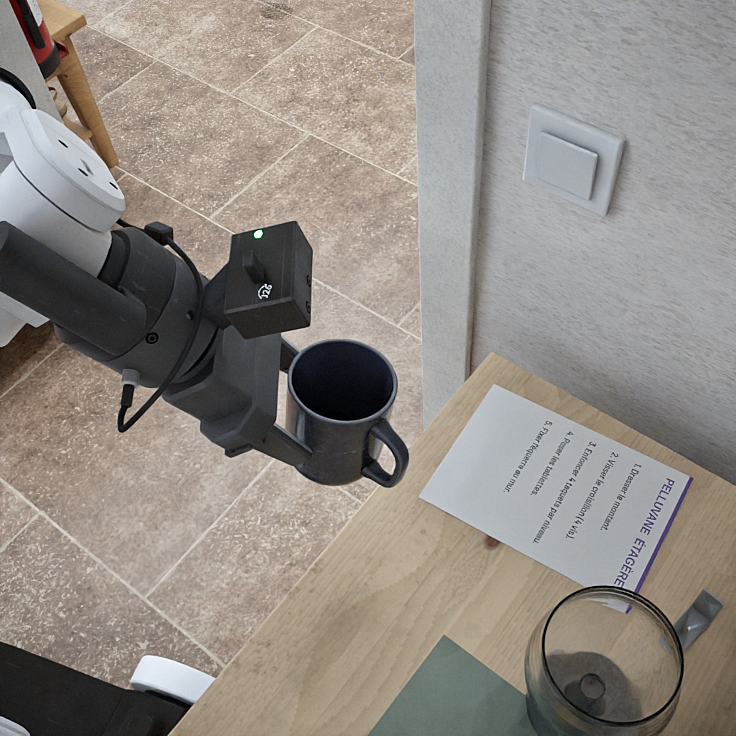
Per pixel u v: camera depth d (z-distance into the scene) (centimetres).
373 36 265.4
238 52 264.1
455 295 93.9
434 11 67.5
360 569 76.5
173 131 244.1
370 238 216.7
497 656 71.6
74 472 182.0
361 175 230.0
